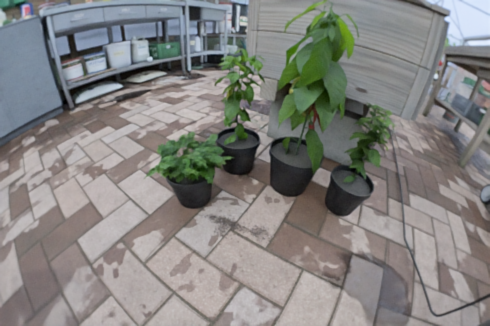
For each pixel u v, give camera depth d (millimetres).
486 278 286
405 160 829
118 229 464
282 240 477
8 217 407
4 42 513
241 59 476
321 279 393
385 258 425
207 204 566
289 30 500
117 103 1263
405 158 849
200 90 1479
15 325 182
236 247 457
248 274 403
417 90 384
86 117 1073
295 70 399
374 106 369
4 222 386
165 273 389
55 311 256
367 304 331
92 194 552
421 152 929
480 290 265
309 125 477
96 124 979
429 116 1734
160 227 486
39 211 460
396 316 294
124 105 1219
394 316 295
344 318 314
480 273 309
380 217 536
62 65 1044
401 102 431
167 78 1880
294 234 492
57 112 1144
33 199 494
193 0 1634
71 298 293
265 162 743
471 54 701
